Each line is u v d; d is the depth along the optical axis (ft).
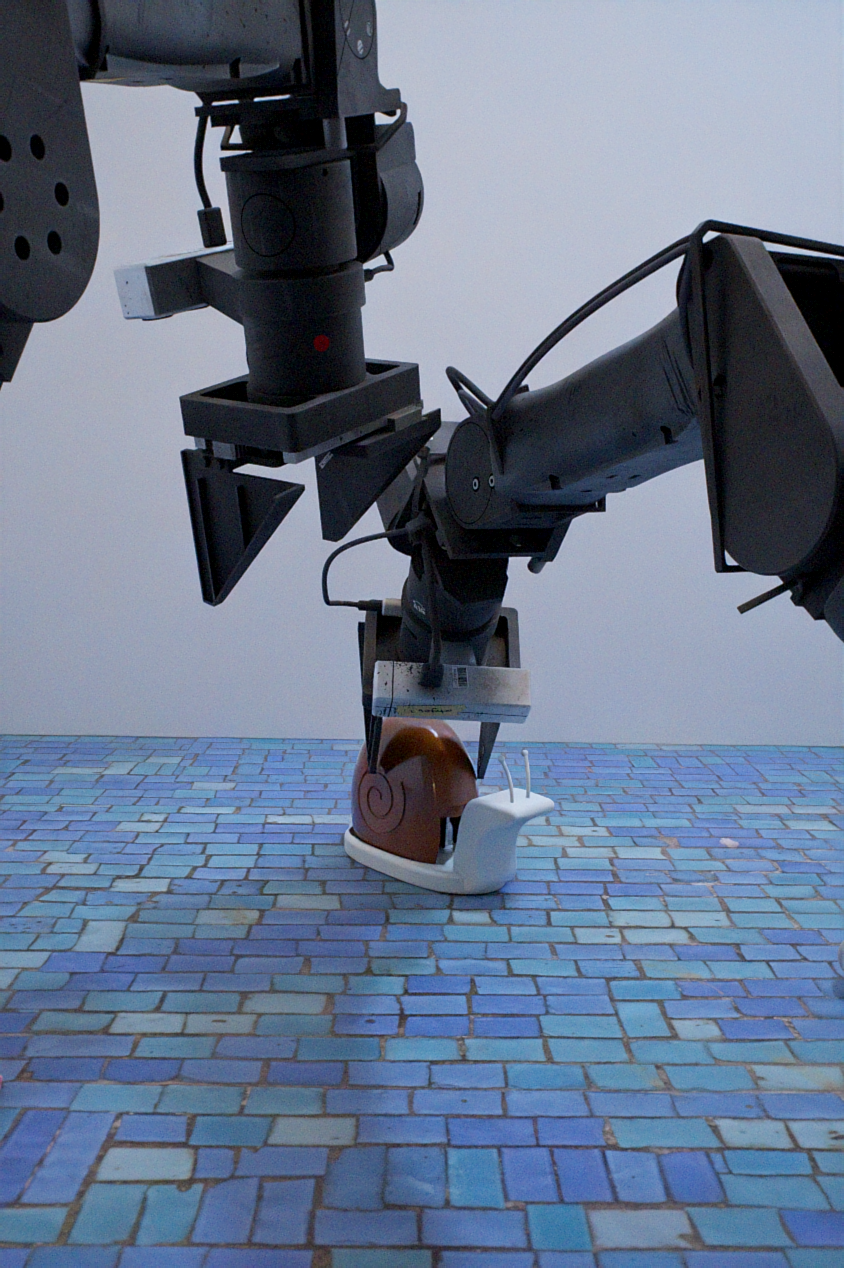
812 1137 1.655
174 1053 1.846
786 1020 1.997
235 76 1.419
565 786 3.366
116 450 3.683
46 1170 1.543
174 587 3.755
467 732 3.853
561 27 3.517
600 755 3.719
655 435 1.539
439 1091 1.753
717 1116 1.702
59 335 3.623
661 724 3.865
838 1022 1.994
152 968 2.143
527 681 2.175
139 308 1.777
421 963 2.188
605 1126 1.671
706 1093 1.763
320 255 1.670
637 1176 1.557
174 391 3.658
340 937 2.296
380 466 2.013
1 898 2.455
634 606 3.800
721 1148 1.624
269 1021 1.955
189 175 3.558
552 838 2.911
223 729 3.832
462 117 3.551
